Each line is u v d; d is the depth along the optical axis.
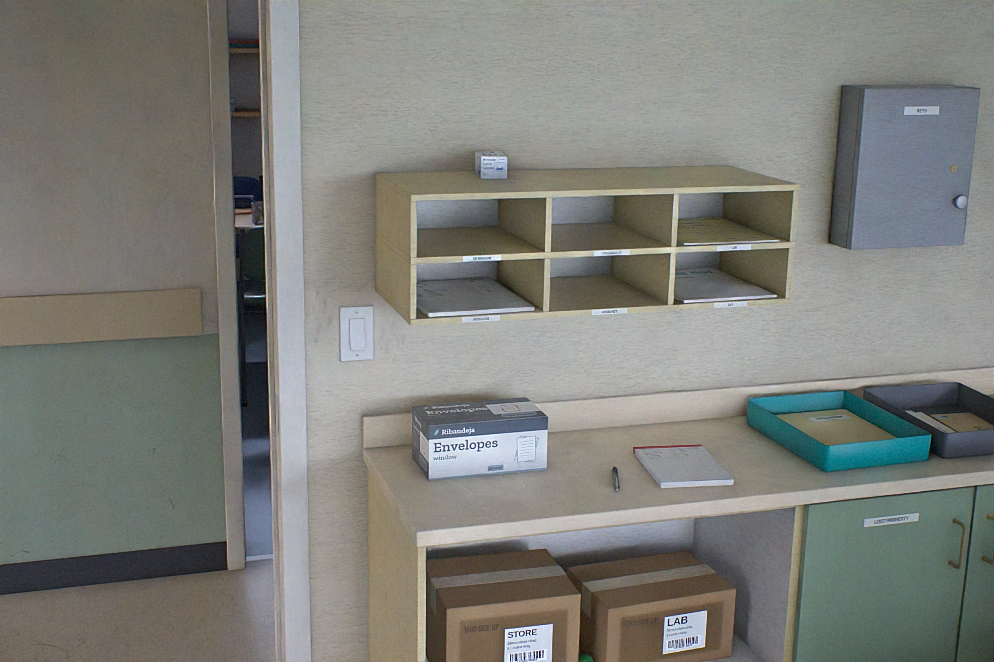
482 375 2.836
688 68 2.807
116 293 3.932
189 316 4.015
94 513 4.094
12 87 3.718
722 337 2.997
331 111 2.596
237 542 4.249
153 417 4.076
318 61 2.564
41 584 4.091
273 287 2.677
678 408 2.986
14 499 4.006
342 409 2.757
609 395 2.944
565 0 2.687
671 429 2.939
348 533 2.831
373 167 2.650
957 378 3.208
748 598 2.843
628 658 2.711
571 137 2.764
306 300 2.675
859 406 2.999
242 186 7.375
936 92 2.899
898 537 2.701
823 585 2.673
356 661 2.914
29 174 3.789
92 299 3.914
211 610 3.989
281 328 2.659
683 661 2.764
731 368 3.024
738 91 2.857
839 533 2.653
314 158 2.608
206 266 4.012
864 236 2.934
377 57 2.597
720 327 2.989
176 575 4.220
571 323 2.871
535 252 2.473
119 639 3.800
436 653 2.676
